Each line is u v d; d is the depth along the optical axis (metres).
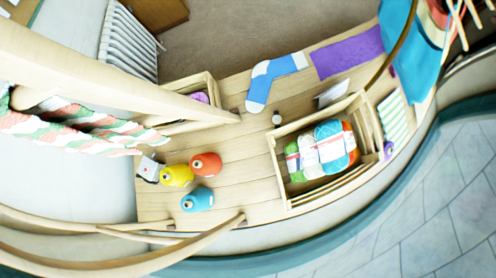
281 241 0.425
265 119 0.713
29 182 0.460
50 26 0.821
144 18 1.745
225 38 1.547
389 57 0.276
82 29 1.039
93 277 0.071
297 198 0.466
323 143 0.393
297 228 0.428
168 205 0.705
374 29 0.589
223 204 0.617
